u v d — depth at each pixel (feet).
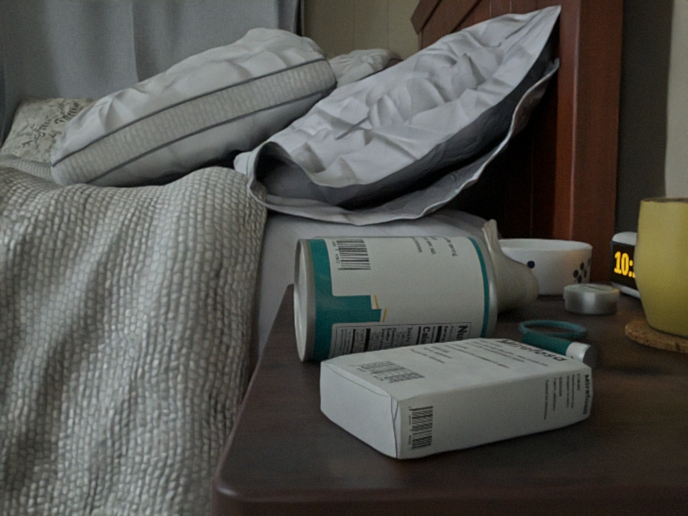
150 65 7.894
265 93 3.458
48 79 7.916
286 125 3.684
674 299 1.553
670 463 0.942
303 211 2.810
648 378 1.334
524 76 2.797
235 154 4.211
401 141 2.935
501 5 3.847
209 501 2.492
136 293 2.543
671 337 1.581
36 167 6.298
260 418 1.115
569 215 2.620
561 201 2.709
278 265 2.710
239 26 7.874
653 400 1.204
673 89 2.560
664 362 1.448
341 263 1.376
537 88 2.802
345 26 7.979
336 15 7.964
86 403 2.554
